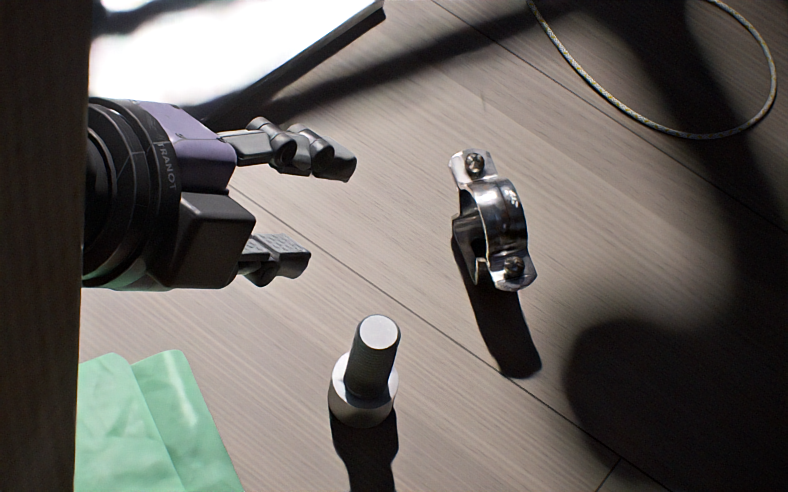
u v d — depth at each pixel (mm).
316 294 1063
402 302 1066
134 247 816
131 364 1034
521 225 1045
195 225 815
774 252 1103
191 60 1108
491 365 1055
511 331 1065
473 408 1042
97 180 802
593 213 1103
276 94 1116
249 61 1112
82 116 313
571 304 1076
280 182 1091
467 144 1114
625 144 1125
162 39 1113
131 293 1052
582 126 1127
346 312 1060
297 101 1116
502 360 1057
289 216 1082
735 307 1085
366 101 1120
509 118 1125
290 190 1090
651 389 1058
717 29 1167
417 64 1135
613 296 1081
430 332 1060
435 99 1126
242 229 836
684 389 1060
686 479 1037
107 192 806
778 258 1102
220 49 1114
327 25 1128
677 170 1121
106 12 1117
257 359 1043
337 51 1133
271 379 1038
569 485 1029
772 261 1101
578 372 1058
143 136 815
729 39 1165
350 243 1079
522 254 1050
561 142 1121
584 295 1079
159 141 817
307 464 1019
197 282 833
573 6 1164
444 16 1152
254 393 1034
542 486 1027
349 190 1094
